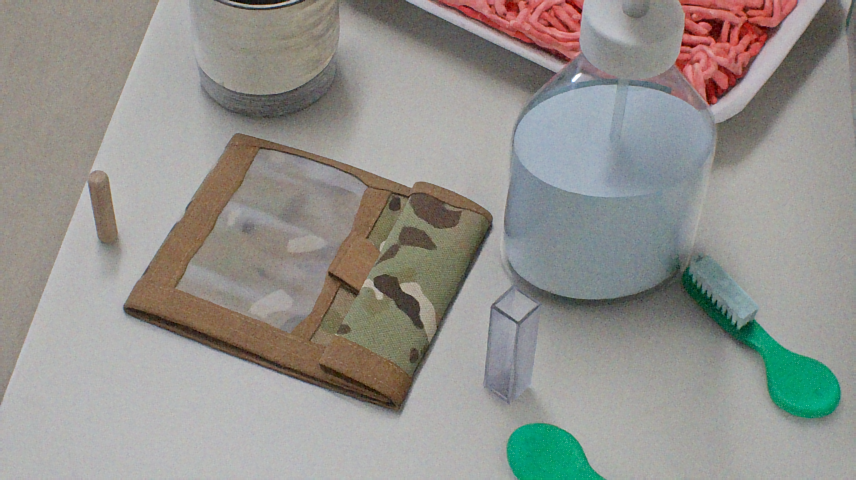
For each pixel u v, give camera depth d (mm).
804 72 720
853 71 711
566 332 628
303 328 619
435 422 601
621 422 603
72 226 655
